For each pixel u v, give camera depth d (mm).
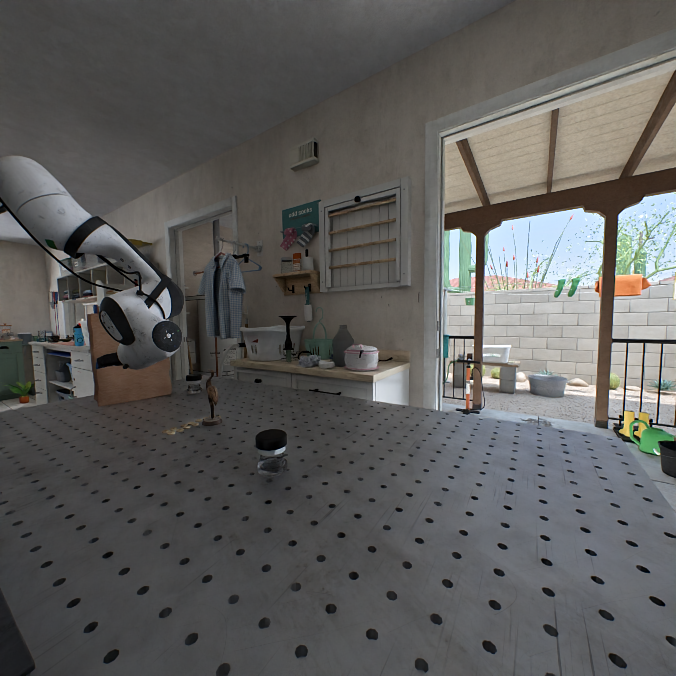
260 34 1377
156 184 2867
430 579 368
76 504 530
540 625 311
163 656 287
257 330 1646
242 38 1395
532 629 307
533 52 1225
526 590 351
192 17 1296
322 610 331
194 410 1078
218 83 1658
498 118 1340
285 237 1965
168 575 379
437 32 1380
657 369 4477
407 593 350
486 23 1309
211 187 2460
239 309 1861
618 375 4725
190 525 471
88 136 2113
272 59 1510
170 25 1329
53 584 371
